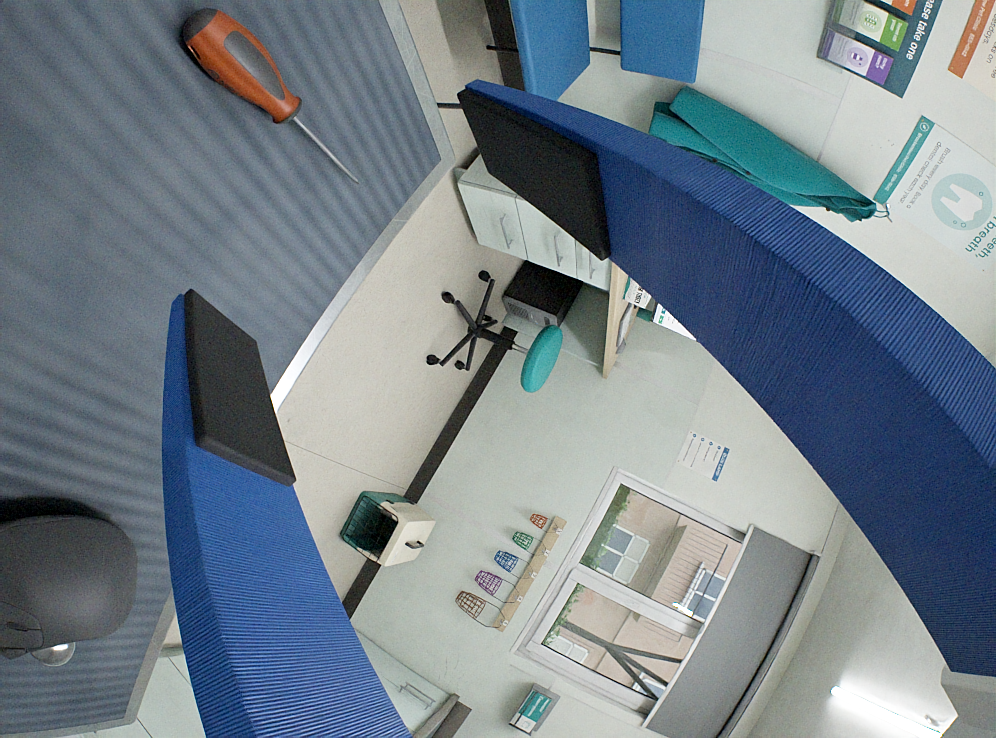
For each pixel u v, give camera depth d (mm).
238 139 177
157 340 187
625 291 1844
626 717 1925
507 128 55
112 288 153
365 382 1791
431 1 1065
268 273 238
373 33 206
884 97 764
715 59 1050
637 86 1329
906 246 1130
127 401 182
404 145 284
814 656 1625
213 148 167
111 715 202
